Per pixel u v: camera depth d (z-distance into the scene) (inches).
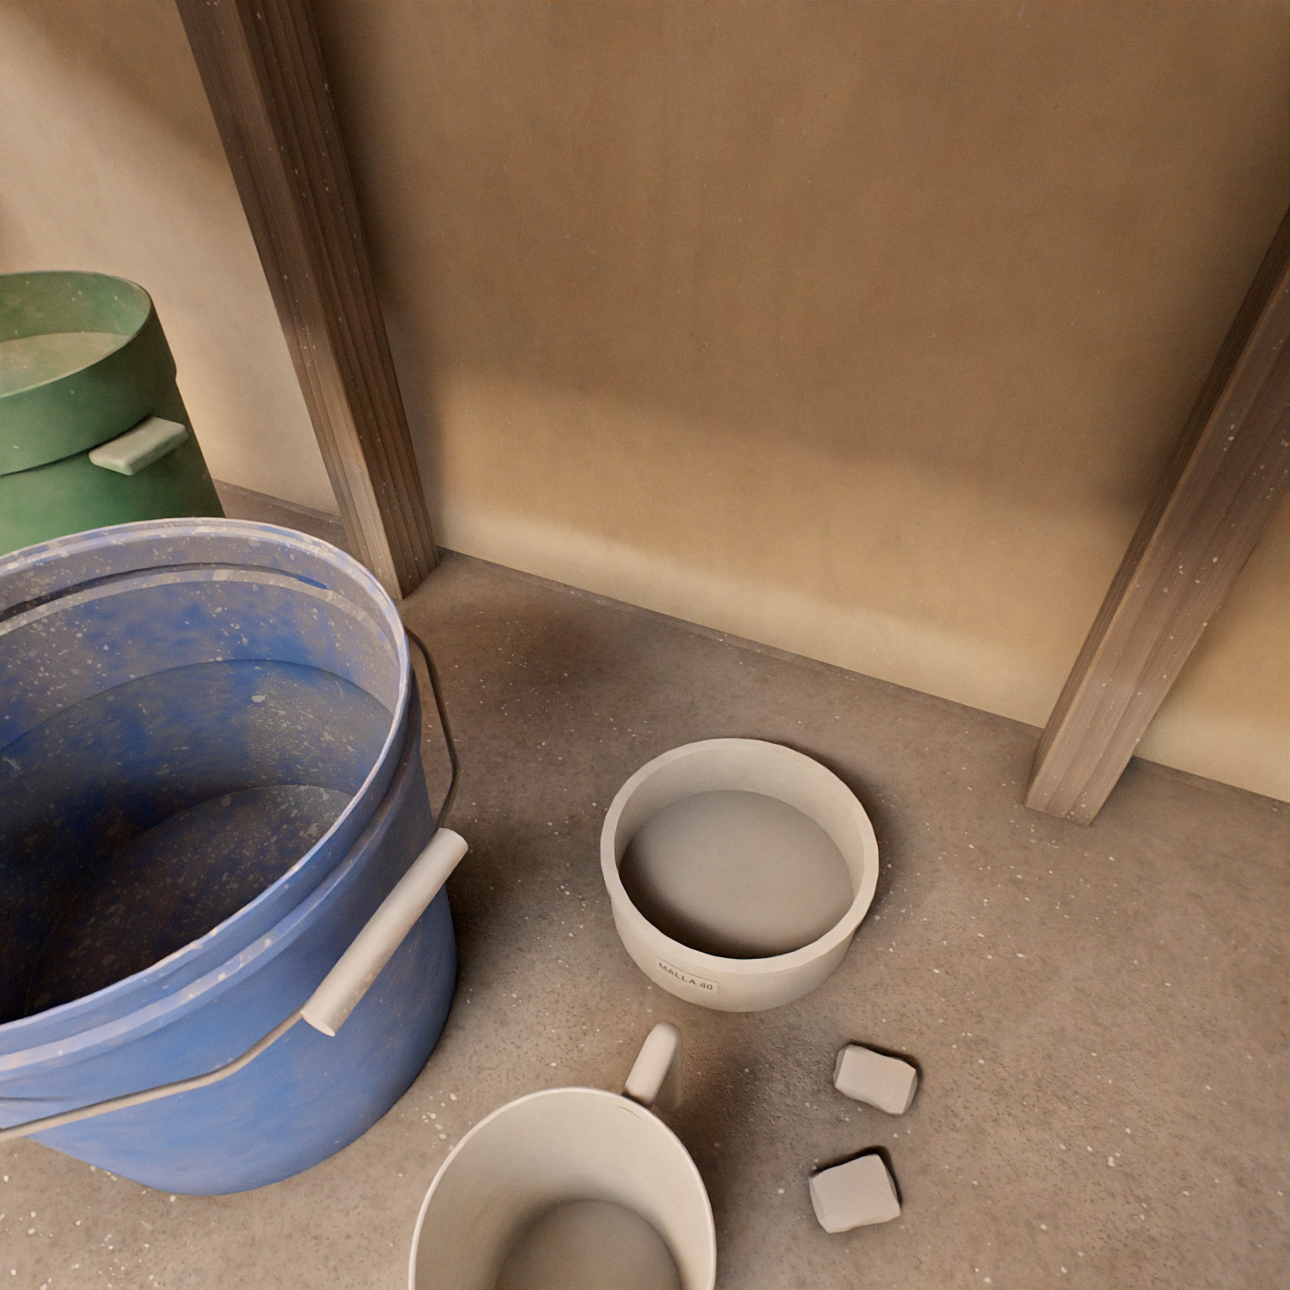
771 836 23.66
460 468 30.41
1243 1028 20.28
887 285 20.24
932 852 23.75
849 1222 17.19
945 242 19.11
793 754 23.25
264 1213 17.96
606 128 20.65
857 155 18.74
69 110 27.46
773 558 27.02
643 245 22.17
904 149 18.29
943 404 21.51
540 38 19.97
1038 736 26.56
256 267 28.37
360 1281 17.12
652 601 30.62
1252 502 16.77
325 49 22.42
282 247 23.07
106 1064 12.21
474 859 23.84
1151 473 20.42
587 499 28.78
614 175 21.31
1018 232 18.38
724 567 28.14
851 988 21.10
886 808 24.80
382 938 13.75
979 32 16.51
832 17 17.34
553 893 23.07
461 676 28.77
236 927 11.57
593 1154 16.20
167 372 23.88
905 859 23.61
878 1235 17.50
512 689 28.32
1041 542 22.78
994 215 18.37
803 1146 18.67
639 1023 20.60
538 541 31.13
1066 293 18.74
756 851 23.33
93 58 25.77
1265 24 14.87
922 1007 20.74
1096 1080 19.52
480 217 23.65
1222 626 22.13
